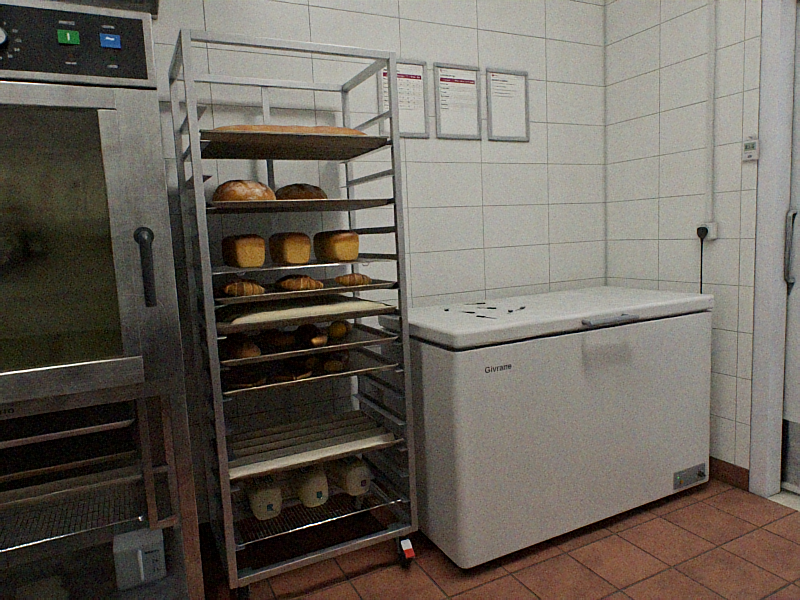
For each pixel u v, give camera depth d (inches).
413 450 77.76
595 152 115.42
